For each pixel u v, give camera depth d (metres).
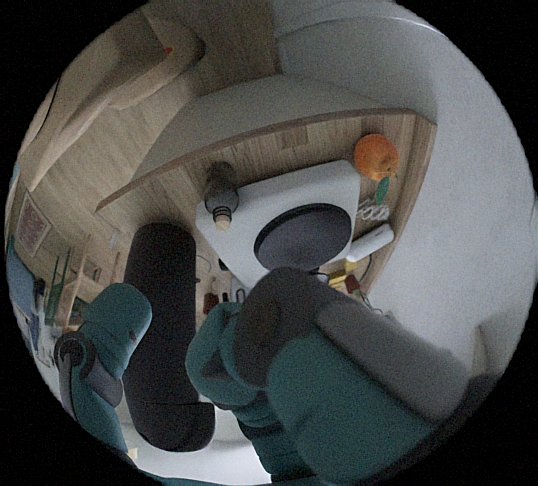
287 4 0.312
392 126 0.235
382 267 0.547
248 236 0.273
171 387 0.148
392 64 0.204
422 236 0.339
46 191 0.750
